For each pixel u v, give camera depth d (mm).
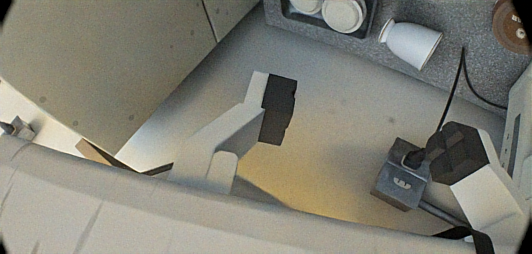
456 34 423
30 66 296
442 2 395
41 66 310
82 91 382
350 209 473
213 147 57
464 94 512
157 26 450
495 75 430
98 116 429
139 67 459
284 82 76
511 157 324
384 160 505
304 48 684
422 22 448
